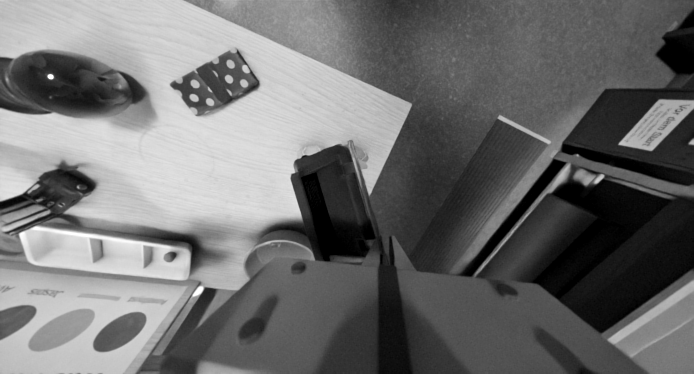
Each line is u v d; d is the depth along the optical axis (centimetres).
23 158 33.7
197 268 49.3
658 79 129.8
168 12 28.6
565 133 137.3
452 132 124.1
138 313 41.2
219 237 46.4
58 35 28.0
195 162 38.2
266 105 35.8
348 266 7.5
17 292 37.5
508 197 155.6
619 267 102.4
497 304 5.7
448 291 6.2
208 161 38.5
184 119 34.8
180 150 36.9
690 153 91.2
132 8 27.9
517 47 107.9
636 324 88.9
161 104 33.3
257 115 36.3
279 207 45.3
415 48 100.6
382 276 6.8
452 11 96.1
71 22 27.6
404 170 130.8
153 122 34.3
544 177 152.1
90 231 39.5
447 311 5.4
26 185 35.6
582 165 127.4
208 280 51.5
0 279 38.2
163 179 38.7
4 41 27.4
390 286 6.3
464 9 96.5
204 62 31.8
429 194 142.5
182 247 42.8
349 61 98.7
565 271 146.3
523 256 144.9
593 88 125.5
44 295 38.5
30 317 35.4
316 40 93.0
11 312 35.2
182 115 34.5
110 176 37.0
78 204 38.4
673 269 87.6
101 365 33.7
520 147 135.9
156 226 42.8
